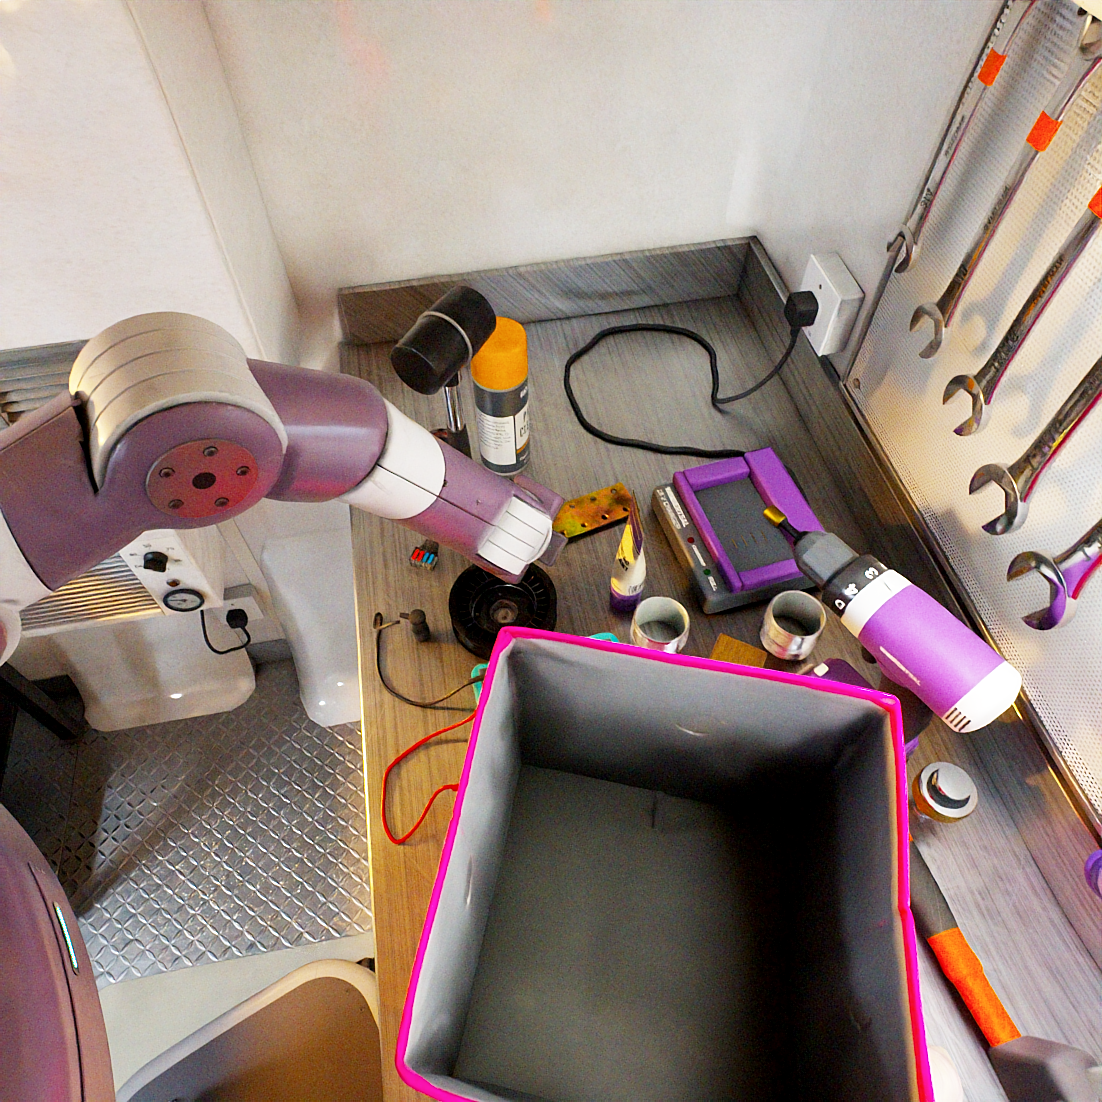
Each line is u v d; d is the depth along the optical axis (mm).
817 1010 572
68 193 653
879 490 903
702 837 743
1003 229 649
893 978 464
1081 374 594
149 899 1571
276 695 1820
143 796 1690
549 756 743
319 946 1518
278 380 421
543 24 884
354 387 455
